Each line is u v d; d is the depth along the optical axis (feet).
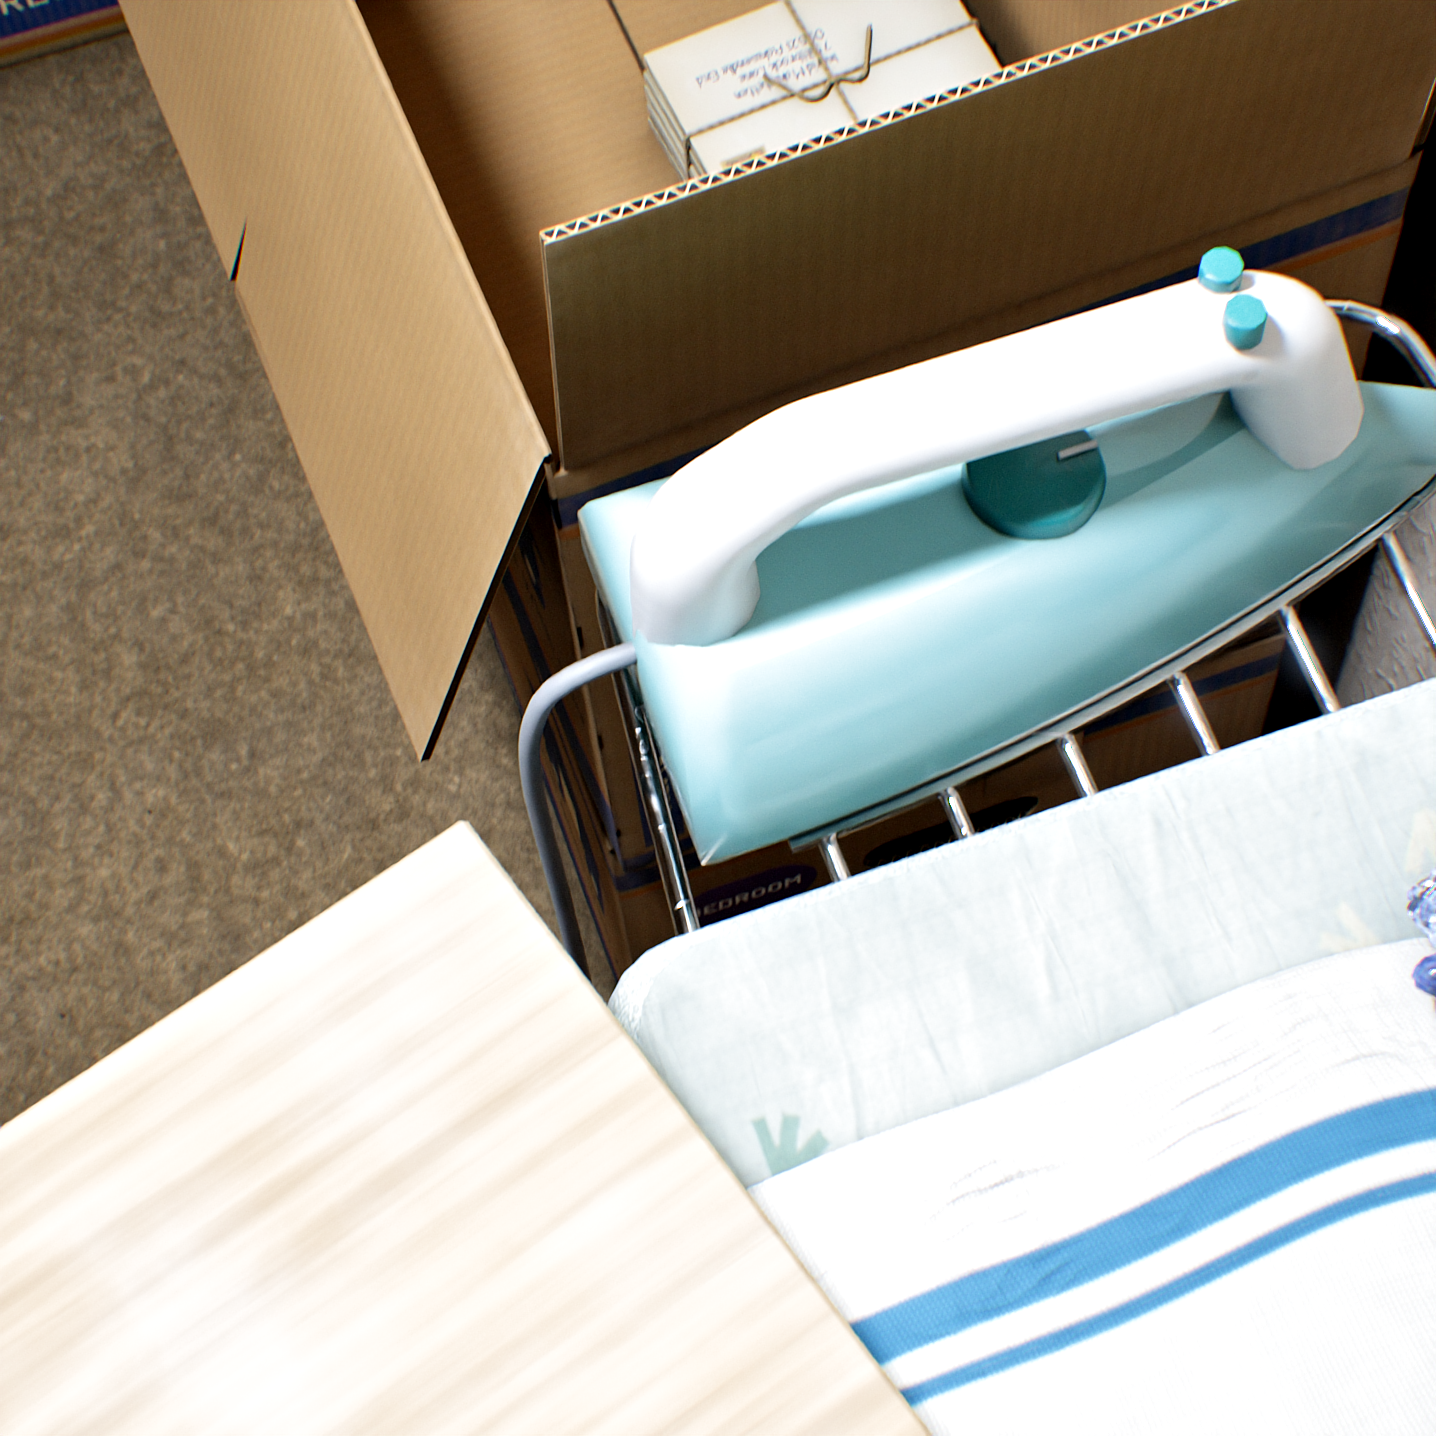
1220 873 2.959
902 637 2.883
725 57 5.058
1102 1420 2.738
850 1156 2.851
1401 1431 2.720
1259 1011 2.890
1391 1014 2.884
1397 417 3.036
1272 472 2.969
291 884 6.070
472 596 3.819
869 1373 2.557
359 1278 2.613
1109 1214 2.816
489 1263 2.613
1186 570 2.977
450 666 3.938
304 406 4.267
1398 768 2.997
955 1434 2.738
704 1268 2.602
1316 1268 2.787
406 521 3.982
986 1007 2.913
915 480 2.938
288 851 6.101
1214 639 3.101
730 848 2.985
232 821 6.135
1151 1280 2.789
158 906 6.064
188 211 6.773
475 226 5.178
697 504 2.739
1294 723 5.495
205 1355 2.591
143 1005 5.976
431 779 6.153
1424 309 4.233
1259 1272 2.788
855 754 2.930
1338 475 3.020
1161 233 3.616
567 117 5.264
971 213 3.384
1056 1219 2.816
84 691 6.276
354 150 3.896
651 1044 2.913
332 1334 2.594
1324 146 3.575
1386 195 3.752
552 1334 2.585
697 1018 2.922
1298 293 2.801
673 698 2.872
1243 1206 2.814
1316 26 3.298
